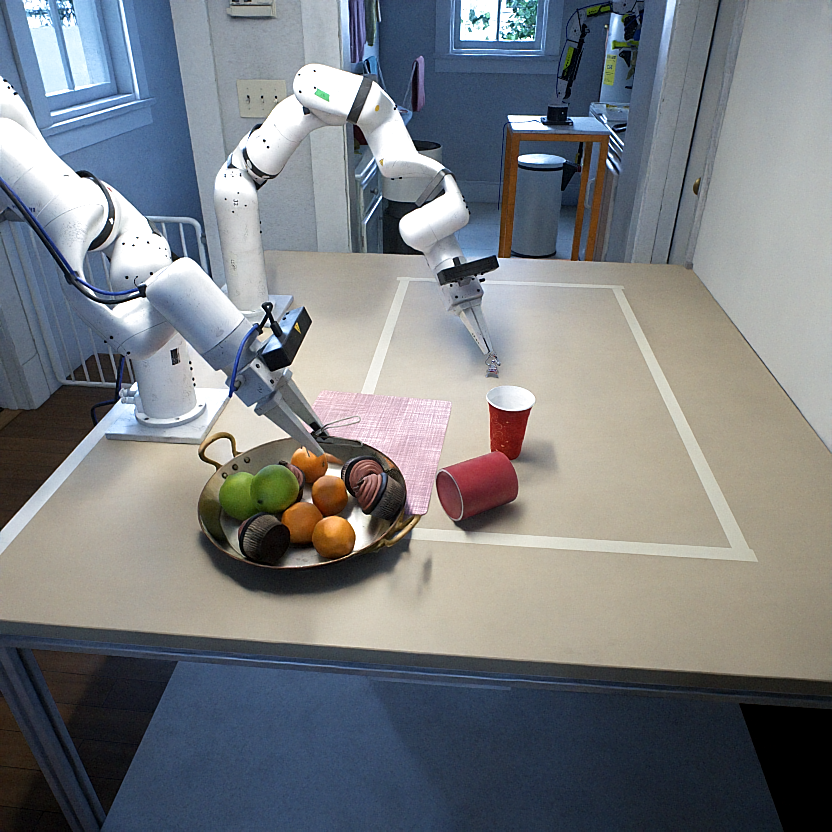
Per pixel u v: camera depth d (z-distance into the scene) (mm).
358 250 2626
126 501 1043
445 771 1253
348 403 1296
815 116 1282
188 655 863
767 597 886
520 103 5245
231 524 994
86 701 1629
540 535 986
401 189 2618
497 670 813
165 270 815
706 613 862
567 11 4894
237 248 1538
